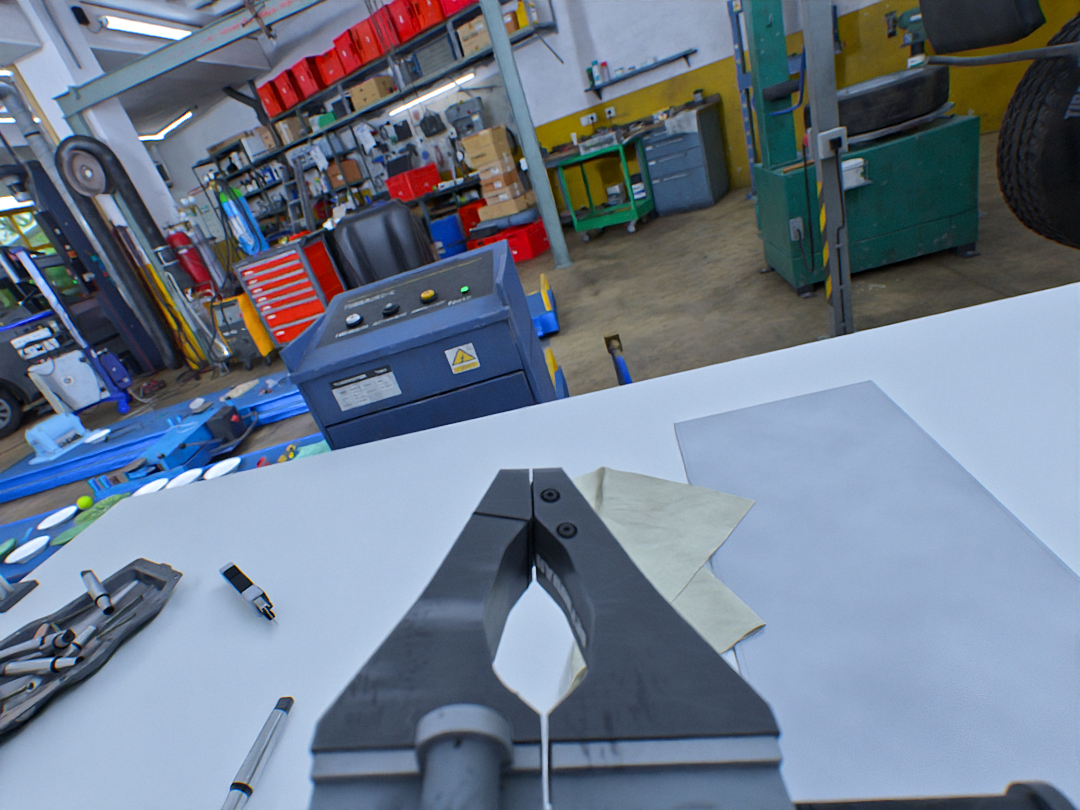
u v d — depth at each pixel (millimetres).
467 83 7056
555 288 4737
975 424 563
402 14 6372
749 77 5092
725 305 3211
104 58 5923
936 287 2596
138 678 623
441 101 7375
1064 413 538
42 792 520
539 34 5967
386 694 110
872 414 624
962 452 535
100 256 6015
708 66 5624
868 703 364
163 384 6257
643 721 104
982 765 316
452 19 6199
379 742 102
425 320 1034
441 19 6158
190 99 8773
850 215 2794
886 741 342
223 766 482
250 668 580
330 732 104
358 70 7175
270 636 616
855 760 338
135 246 5959
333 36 7726
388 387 1044
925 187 2702
